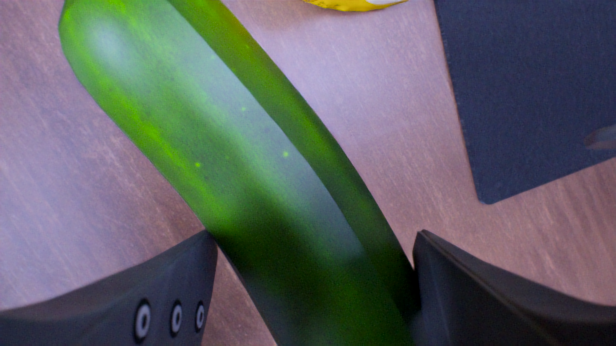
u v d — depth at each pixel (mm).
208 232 143
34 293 236
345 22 280
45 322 63
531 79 319
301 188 125
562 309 77
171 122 116
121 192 246
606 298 354
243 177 122
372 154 289
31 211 234
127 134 123
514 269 326
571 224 340
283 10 269
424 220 303
